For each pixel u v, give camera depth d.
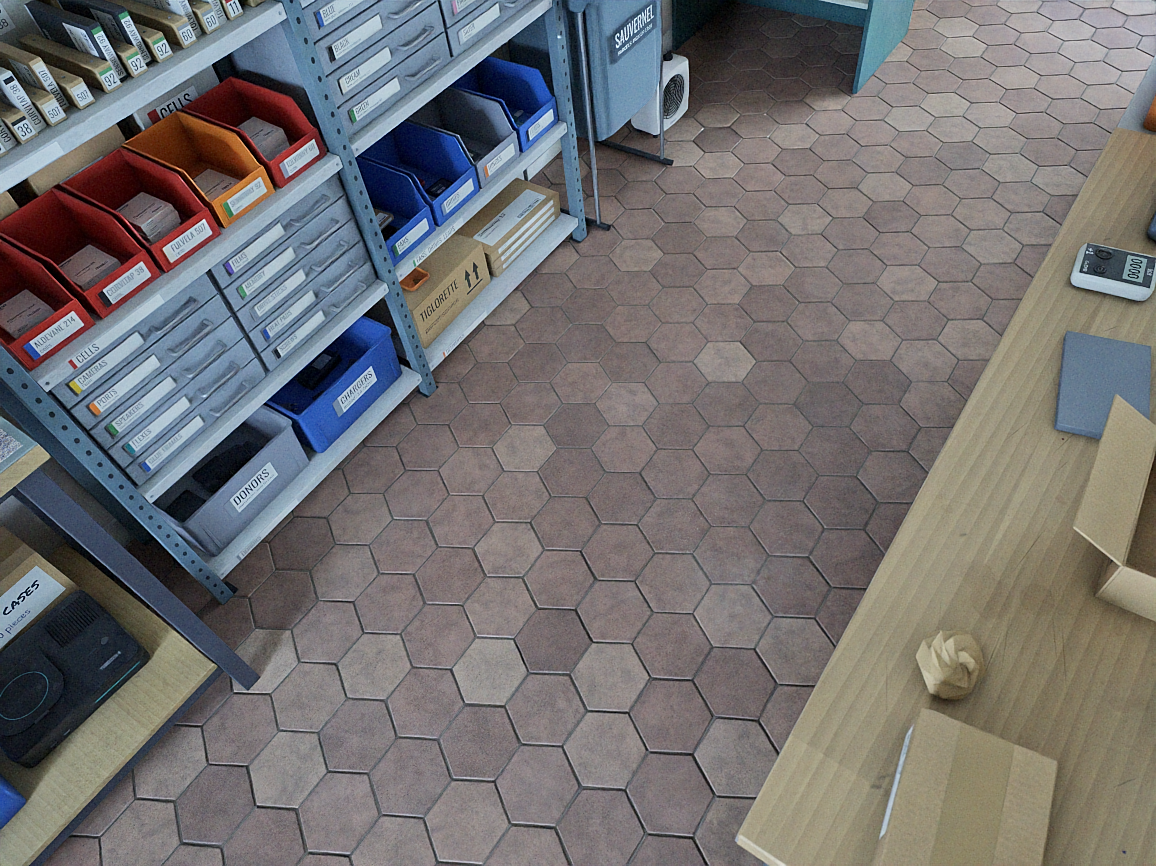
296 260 1.815
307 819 1.712
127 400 1.614
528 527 2.090
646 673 1.827
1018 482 0.999
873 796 0.803
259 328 1.808
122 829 1.738
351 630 1.965
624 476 2.157
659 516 2.071
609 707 1.789
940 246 2.566
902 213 2.679
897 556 0.955
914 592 0.926
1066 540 0.946
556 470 2.191
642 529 2.054
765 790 0.816
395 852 1.655
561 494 2.142
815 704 0.862
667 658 1.843
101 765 1.652
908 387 2.245
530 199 2.614
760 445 2.175
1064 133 2.845
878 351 2.331
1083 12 3.306
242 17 1.496
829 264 2.568
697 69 3.343
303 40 1.584
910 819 0.733
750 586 1.930
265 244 1.728
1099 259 1.176
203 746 1.829
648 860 1.600
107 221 1.528
